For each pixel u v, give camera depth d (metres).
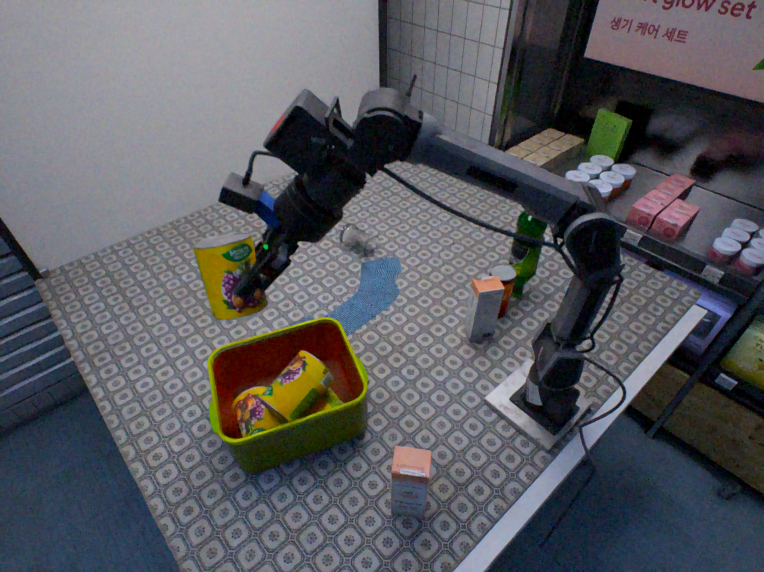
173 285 1.107
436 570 0.664
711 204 1.488
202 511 0.726
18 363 1.643
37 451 1.699
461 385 0.894
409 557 0.677
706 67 1.366
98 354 0.956
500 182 0.511
